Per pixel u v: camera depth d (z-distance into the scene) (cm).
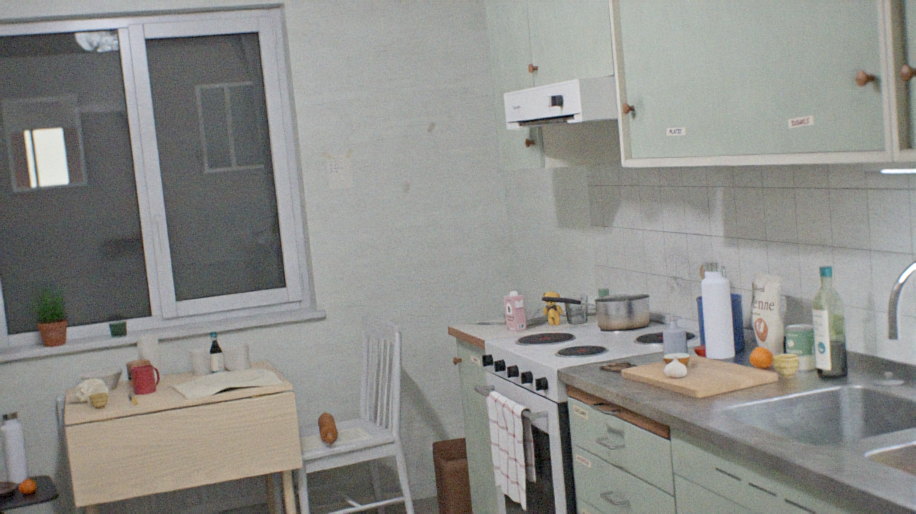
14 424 425.8
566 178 454.6
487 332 398.7
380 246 504.8
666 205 378.8
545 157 386.7
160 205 484.3
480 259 519.6
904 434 229.7
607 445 296.4
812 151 245.2
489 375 380.3
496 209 520.5
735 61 269.0
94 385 425.5
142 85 479.1
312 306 507.6
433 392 516.5
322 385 500.5
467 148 514.5
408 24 502.7
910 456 223.7
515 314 393.8
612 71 327.7
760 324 308.8
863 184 282.8
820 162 241.7
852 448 223.7
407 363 511.9
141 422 407.7
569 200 454.4
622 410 293.5
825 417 272.7
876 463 213.0
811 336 293.0
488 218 519.6
